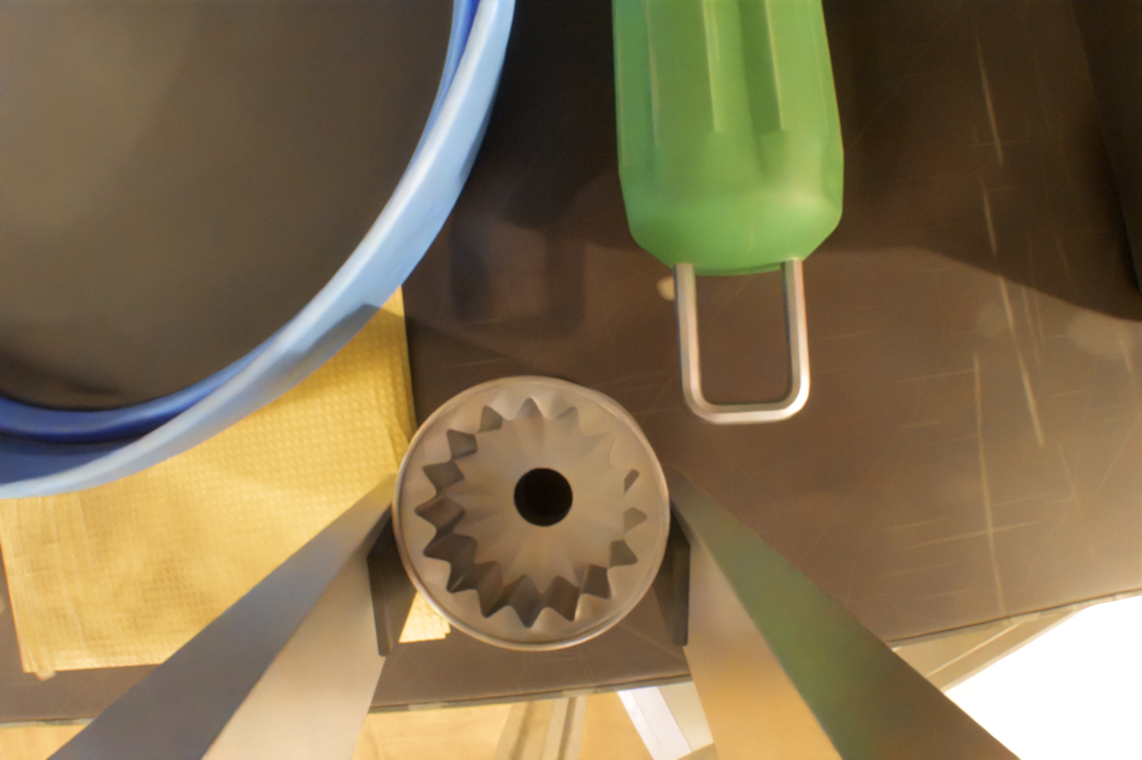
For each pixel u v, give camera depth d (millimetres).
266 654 51
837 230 122
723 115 92
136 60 124
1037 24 120
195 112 123
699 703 713
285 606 60
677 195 94
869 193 122
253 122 123
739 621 60
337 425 126
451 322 127
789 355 105
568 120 126
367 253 91
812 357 123
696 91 91
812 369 123
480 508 101
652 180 99
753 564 69
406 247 99
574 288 126
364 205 124
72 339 127
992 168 120
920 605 121
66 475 94
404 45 123
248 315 125
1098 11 107
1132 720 248
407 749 991
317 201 123
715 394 124
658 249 105
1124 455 118
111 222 125
